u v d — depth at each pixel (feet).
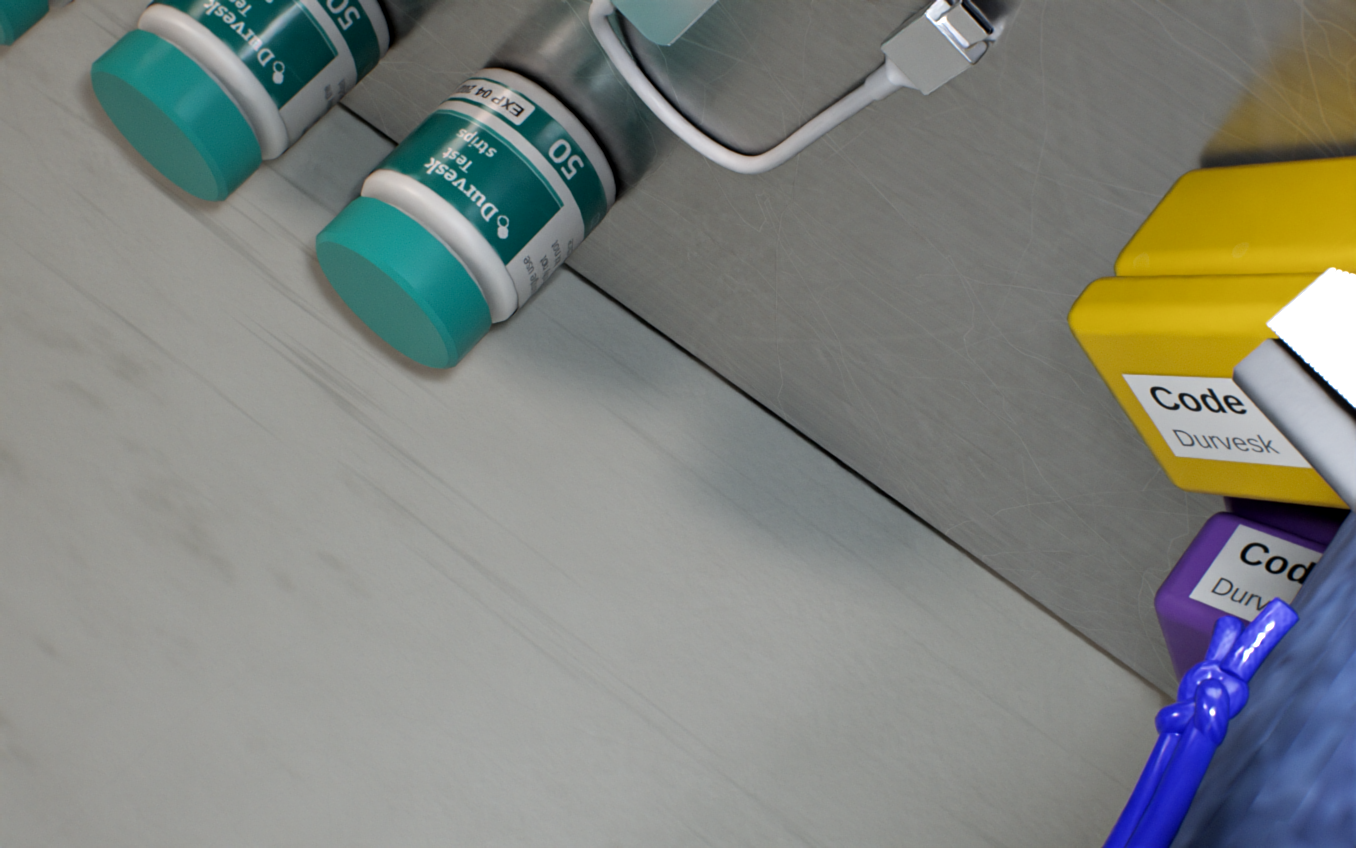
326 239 1.450
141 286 1.792
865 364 1.488
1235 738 0.422
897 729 1.651
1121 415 1.297
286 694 1.635
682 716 1.646
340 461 1.728
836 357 1.511
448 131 1.464
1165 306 0.947
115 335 1.769
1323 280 0.193
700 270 1.553
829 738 1.644
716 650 1.672
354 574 1.684
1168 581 1.181
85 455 1.717
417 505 1.714
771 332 1.554
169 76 1.473
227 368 1.761
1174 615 1.170
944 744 1.648
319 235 1.465
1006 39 1.073
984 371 1.374
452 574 1.688
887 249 1.333
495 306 1.486
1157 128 1.046
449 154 1.450
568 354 1.786
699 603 1.690
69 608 1.656
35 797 1.586
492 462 1.736
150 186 1.838
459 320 1.445
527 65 1.478
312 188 1.846
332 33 1.532
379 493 1.717
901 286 1.359
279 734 1.620
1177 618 1.169
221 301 1.790
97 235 1.812
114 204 1.827
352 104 1.767
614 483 1.734
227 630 1.656
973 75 1.118
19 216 1.816
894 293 1.373
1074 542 1.484
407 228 1.426
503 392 1.766
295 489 1.714
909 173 1.242
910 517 1.735
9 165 1.839
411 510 1.712
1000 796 1.631
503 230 1.446
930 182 1.233
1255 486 0.999
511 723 1.635
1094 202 1.134
